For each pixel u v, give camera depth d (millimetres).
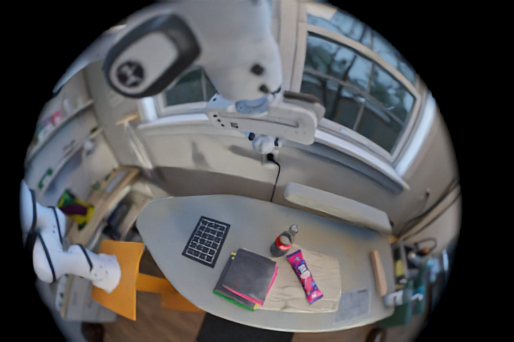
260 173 658
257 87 95
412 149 181
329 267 375
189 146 640
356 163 397
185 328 769
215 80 92
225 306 311
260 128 193
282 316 288
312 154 476
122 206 963
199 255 409
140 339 554
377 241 416
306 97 104
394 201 407
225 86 97
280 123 162
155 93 79
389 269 307
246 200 566
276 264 397
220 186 840
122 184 788
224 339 734
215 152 632
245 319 286
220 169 719
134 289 311
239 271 352
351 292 298
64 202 302
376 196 462
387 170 310
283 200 761
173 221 490
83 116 344
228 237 458
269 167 604
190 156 699
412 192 285
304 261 371
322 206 360
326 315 267
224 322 846
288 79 309
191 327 785
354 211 334
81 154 501
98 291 246
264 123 175
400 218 445
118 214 920
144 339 572
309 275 339
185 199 564
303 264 363
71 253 131
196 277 363
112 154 889
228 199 567
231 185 801
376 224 305
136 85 55
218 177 777
